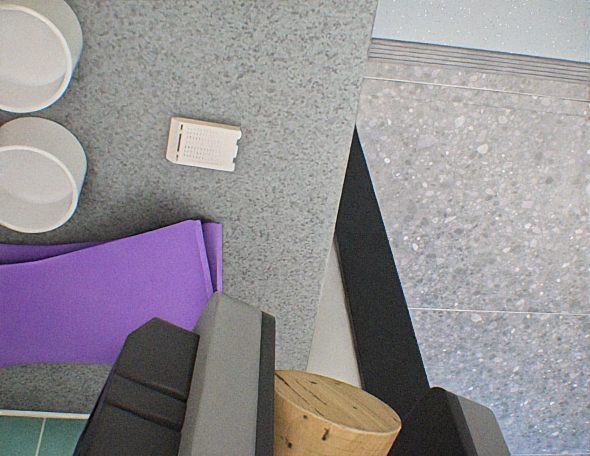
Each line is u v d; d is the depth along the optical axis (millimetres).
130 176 447
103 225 467
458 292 1782
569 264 1757
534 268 1755
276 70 413
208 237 473
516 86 1459
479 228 1668
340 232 821
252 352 68
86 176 444
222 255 489
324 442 68
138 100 417
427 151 1535
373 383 642
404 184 1580
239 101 423
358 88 423
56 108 416
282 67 412
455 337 1876
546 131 1527
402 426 86
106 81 408
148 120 425
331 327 709
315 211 473
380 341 686
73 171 407
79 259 461
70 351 505
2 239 467
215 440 55
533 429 2143
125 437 56
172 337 71
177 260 465
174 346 70
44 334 492
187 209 464
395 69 1418
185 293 480
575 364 1981
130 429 57
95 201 456
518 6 1357
